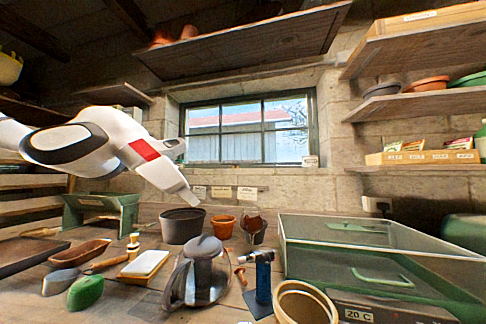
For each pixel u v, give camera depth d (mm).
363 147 694
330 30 633
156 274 444
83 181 1100
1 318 310
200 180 876
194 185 863
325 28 631
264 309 327
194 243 390
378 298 310
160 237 698
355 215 655
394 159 514
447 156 481
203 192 843
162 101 996
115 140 259
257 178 798
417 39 513
